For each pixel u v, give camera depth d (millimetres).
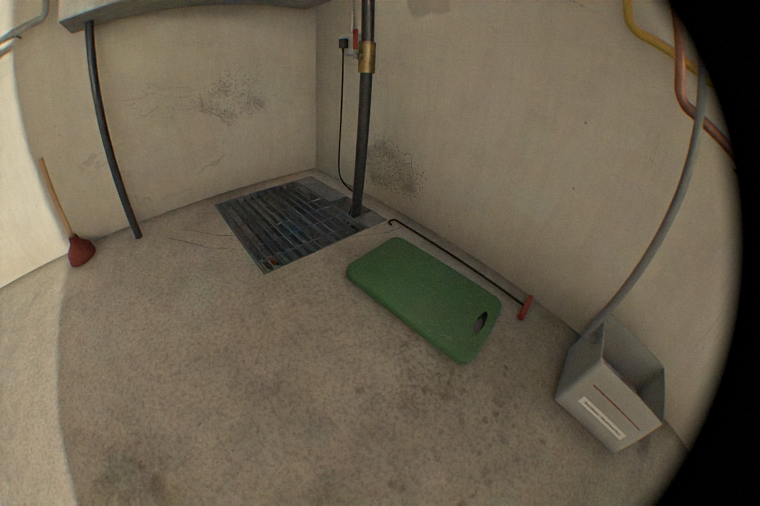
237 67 834
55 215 653
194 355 474
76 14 268
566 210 423
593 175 330
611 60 165
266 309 585
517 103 441
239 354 485
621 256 296
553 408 303
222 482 274
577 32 204
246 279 665
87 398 339
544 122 399
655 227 191
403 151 832
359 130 754
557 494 146
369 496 261
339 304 597
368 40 573
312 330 538
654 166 164
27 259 612
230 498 253
